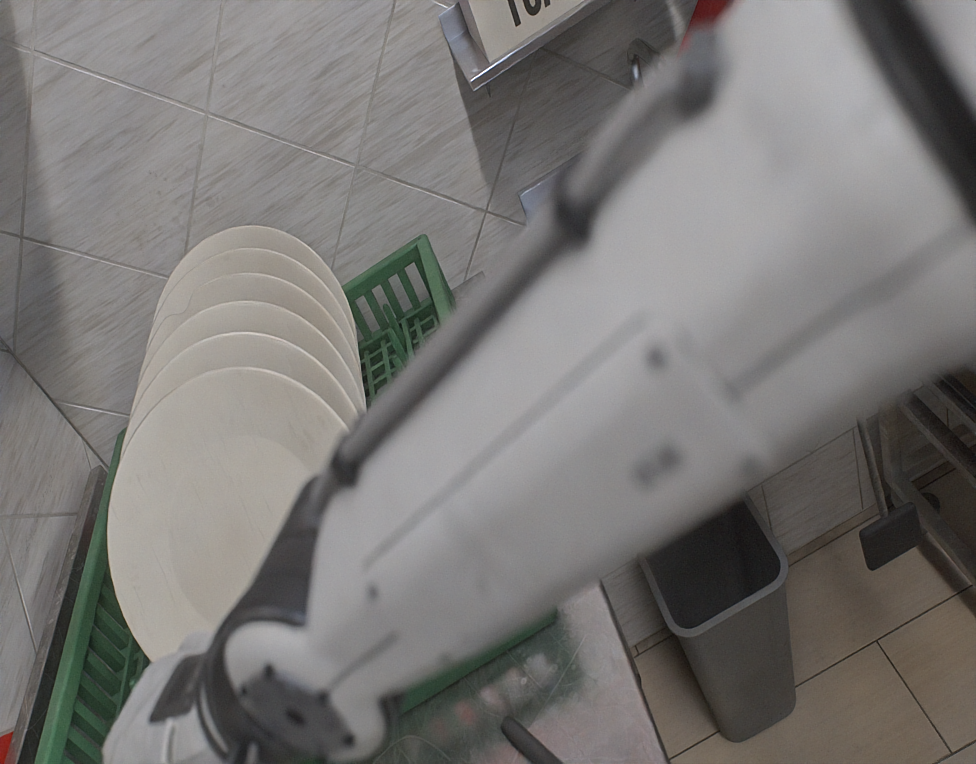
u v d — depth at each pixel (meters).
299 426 0.704
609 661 0.617
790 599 1.535
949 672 1.326
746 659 1.261
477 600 0.212
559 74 1.030
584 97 1.052
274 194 1.019
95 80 0.910
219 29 0.915
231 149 0.980
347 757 0.288
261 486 0.714
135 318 1.055
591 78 1.042
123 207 0.984
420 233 1.090
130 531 0.711
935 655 1.353
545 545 0.191
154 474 0.710
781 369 0.146
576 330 0.169
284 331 0.788
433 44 0.976
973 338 0.134
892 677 1.362
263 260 0.874
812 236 0.131
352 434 0.228
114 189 0.971
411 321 1.054
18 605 0.878
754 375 0.149
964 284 0.126
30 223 0.968
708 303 0.145
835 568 1.535
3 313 1.012
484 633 0.220
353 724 0.271
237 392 0.700
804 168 0.130
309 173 1.016
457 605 0.216
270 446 0.712
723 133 0.142
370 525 0.228
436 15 0.961
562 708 0.610
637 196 0.157
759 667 1.284
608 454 0.169
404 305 1.137
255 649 0.267
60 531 0.996
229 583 0.721
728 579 1.525
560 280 0.173
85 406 1.099
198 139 0.966
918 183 0.120
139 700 0.402
